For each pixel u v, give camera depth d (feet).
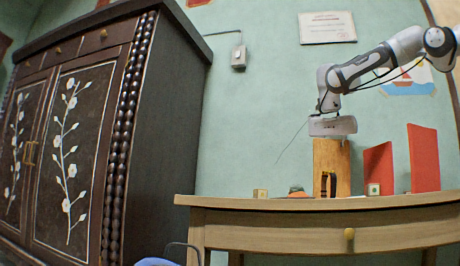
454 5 7.255
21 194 3.355
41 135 3.470
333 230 2.078
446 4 7.393
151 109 3.227
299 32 4.528
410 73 3.679
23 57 4.459
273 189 3.910
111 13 3.556
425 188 2.119
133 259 2.672
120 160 2.759
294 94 4.231
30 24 8.544
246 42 4.802
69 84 3.580
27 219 3.129
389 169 2.811
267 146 4.129
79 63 3.610
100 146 2.965
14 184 3.496
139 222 2.863
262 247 2.223
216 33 5.054
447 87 3.395
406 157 3.389
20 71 4.432
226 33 5.007
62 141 3.276
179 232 3.685
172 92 3.709
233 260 3.454
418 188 2.088
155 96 3.314
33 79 4.067
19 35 8.083
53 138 3.370
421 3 3.889
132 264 2.641
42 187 3.195
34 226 3.069
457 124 3.181
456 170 3.030
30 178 3.319
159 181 3.319
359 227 2.012
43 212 3.065
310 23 4.466
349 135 3.774
